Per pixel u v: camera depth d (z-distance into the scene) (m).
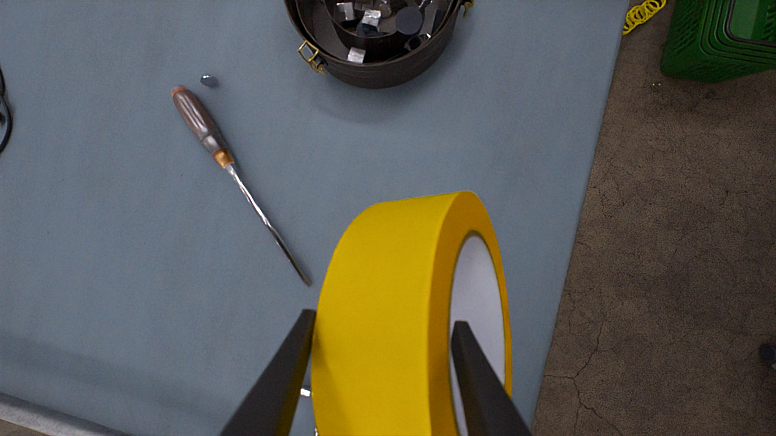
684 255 1.219
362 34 0.432
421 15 0.375
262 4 0.461
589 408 1.251
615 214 1.244
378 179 0.443
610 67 0.414
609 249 1.246
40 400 0.495
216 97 0.467
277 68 0.458
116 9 0.484
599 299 1.249
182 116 0.443
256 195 0.460
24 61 0.500
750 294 1.195
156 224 0.476
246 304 0.461
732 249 1.202
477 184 0.429
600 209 1.250
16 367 0.499
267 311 0.458
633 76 1.239
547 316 0.420
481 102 0.429
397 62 0.371
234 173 0.447
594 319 1.251
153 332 0.476
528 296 0.422
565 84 0.418
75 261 0.489
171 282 0.473
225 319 0.465
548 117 0.420
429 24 0.435
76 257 0.489
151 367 0.476
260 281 0.459
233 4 0.465
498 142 0.427
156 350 0.475
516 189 0.424
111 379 0.483
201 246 0.469
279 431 0.064
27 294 0.498
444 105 0.434
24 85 0.499
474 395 0.074
